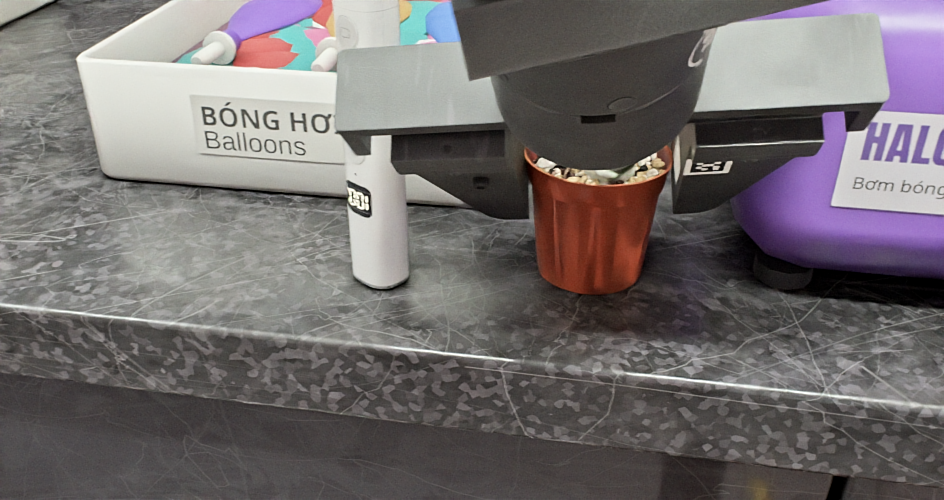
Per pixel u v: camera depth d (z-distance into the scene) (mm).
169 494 380
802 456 295
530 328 313
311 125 382
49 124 478
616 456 323
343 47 291
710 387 288
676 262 352
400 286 337
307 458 353
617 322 316
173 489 378
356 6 280
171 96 388
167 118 394
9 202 399
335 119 252
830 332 311
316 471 356
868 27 233
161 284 340
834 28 234
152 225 380
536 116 211
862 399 281
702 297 330
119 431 366
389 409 318
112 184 414
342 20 286
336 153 387
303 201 398
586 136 212
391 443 341
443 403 312
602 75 179
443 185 298
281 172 397
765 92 233
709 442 299
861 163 289
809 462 295
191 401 349
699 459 316
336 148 385
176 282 341
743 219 328
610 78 180
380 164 308
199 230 376
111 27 633
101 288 337
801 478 312
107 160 411
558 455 328
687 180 289
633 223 315
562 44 130
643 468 324
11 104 504
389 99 251
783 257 326
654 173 319
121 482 382
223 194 405
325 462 353
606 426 304
